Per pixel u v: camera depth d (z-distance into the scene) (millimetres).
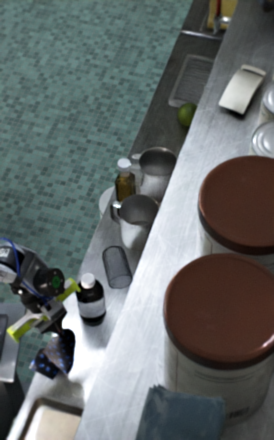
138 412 938
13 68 3820
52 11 4045
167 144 2412
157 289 1032
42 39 3929
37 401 1936
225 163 921
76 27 3972
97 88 3729
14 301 3090
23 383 2880
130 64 3813
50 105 3675
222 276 835
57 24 3989
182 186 1127
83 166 3464
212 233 877
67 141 3548
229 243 866
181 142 2415
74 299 2115
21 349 2972
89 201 3355
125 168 2089
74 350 1924
